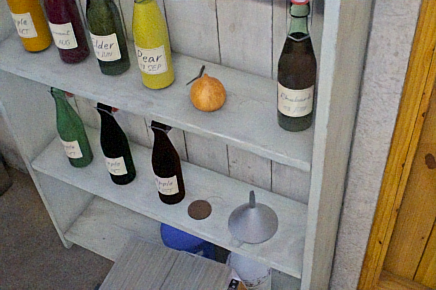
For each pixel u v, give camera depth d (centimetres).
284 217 132.3
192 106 107.8
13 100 138.0
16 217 192.0
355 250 136.2
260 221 127.3
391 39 91.4
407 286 144.0
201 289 96.1
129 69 117.4
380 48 93.7
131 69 117.3
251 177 139.1
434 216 124.1
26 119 144.3
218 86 102.9
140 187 142.0
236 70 114.5
